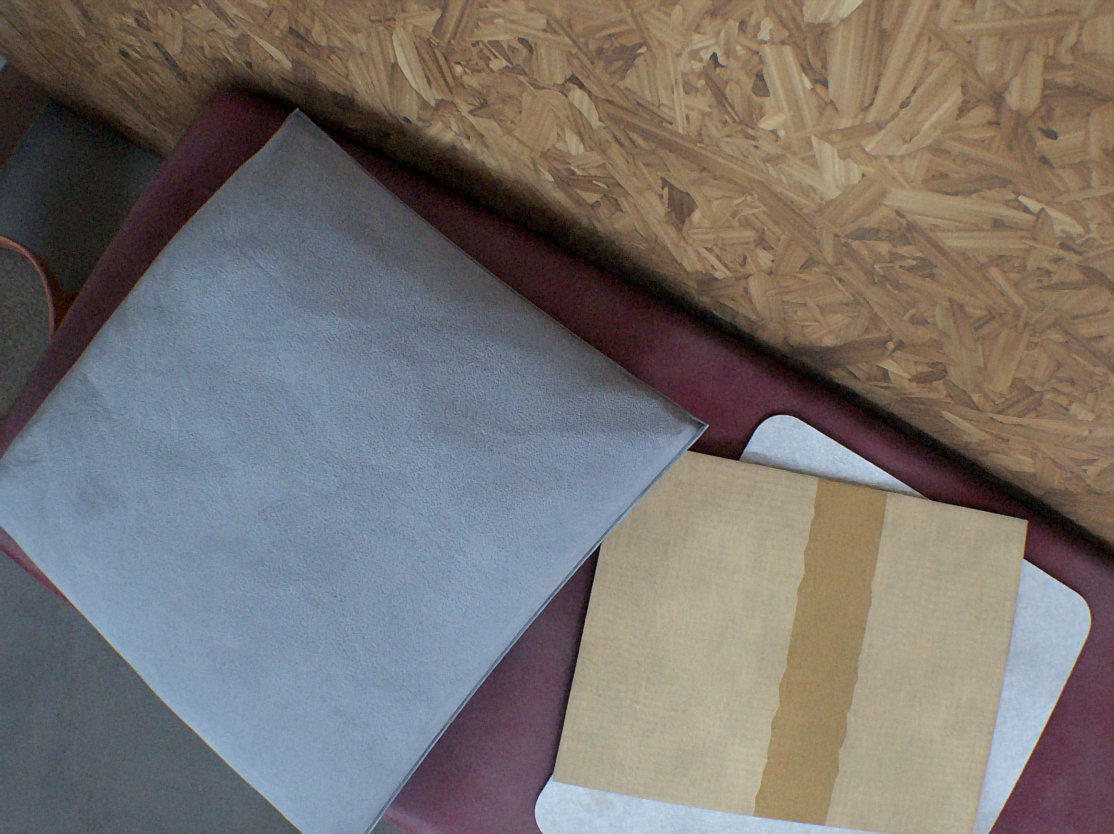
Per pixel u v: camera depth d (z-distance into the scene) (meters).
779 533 0.502
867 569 0.499
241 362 0.415
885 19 0.232
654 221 0.464
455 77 0.419
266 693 0.394
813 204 0.358
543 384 0.436
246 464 0.406
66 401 0.431
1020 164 0.257
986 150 0.261
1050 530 0.513
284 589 0.397
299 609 0.396
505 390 0.429
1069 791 0.479
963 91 0.242
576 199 0.491
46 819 0.881
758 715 0.482
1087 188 0.247
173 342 0.423
